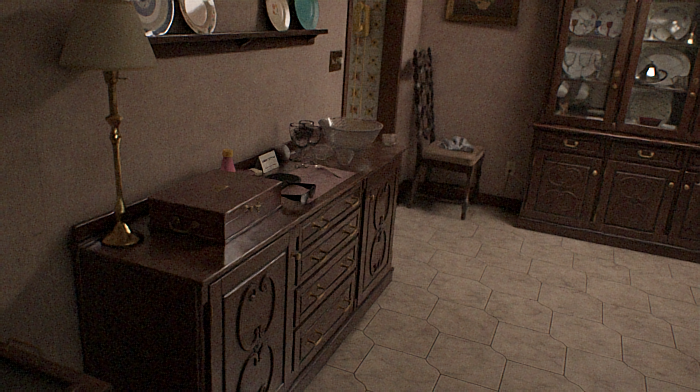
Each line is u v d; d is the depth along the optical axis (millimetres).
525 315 3086
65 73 1580
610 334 2958
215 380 1694
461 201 4828
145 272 1603
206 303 1596
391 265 3568
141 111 1879
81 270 1706
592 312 3166
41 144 1551
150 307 1634
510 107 4526
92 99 1683
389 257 3237
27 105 1490
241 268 1714
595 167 3998
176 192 1849
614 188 3988
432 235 4080
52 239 1643
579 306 3222
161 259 1612
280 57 2649
